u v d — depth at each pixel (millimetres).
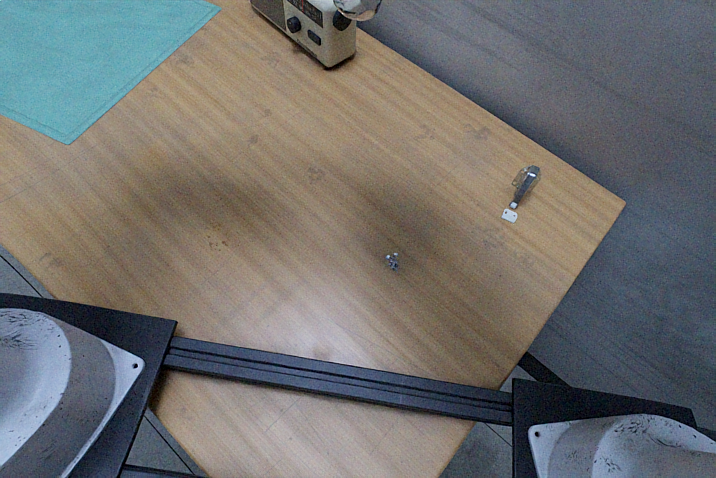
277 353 399
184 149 538
